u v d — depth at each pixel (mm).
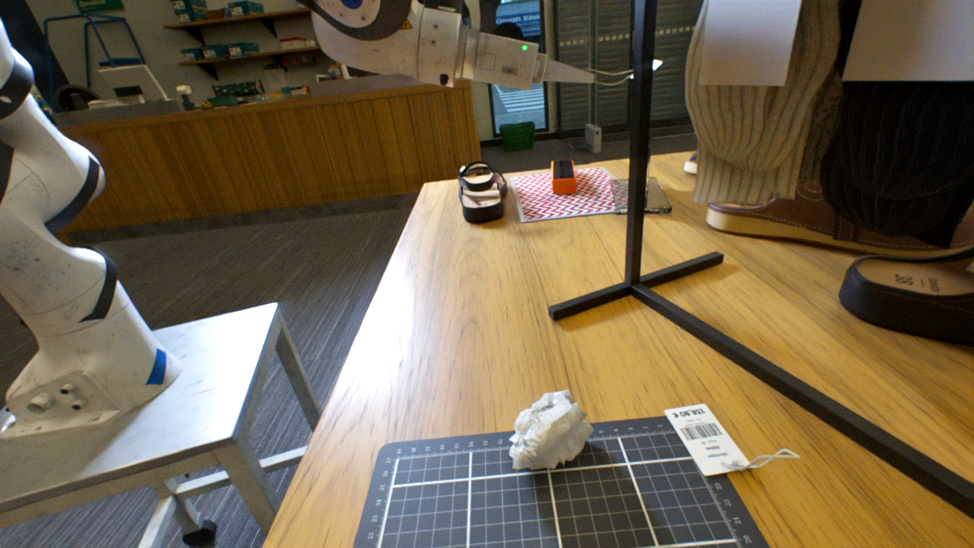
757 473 247
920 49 242
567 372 342
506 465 267
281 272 2564
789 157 330
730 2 318
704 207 634
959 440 253
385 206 3463
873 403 283
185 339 795
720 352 341
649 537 220
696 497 236
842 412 265
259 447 1342
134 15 4685
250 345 753
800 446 260
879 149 275
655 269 479
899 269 370
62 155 555
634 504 236
